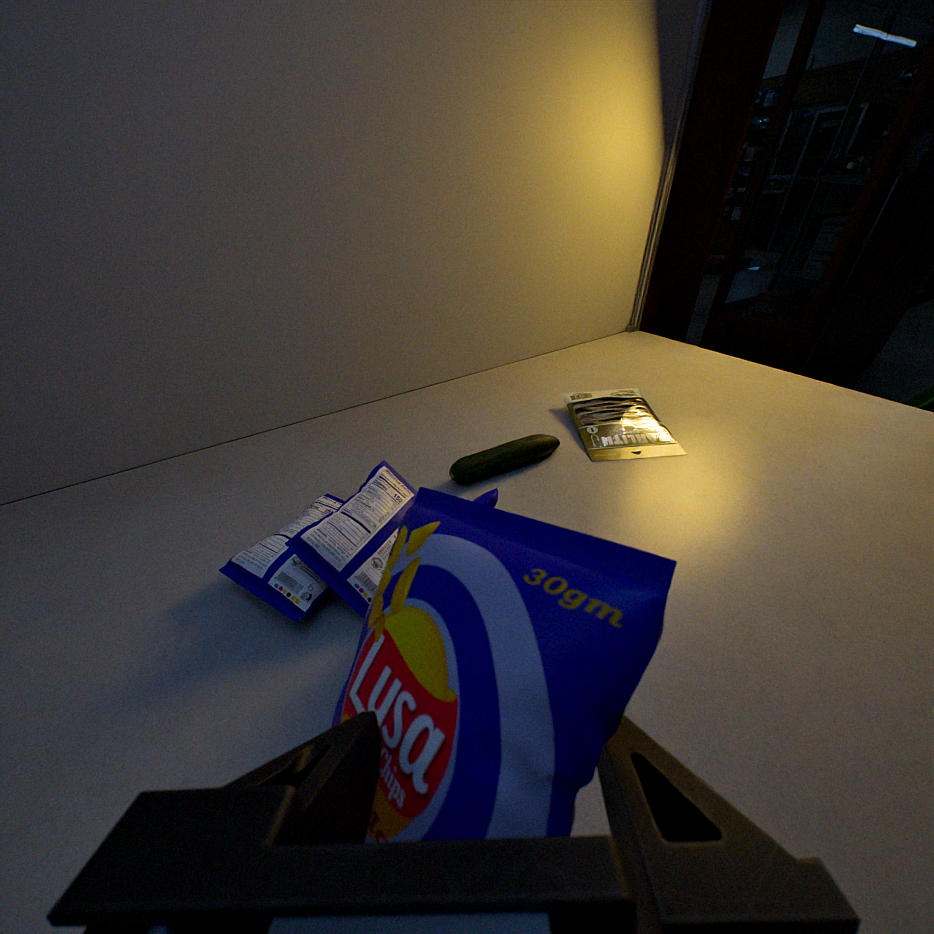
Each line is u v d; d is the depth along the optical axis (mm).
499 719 93
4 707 334
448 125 634
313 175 574
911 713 302
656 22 731
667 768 88
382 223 653
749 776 274
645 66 762
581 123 750
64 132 438
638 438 629
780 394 754
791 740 291
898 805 259
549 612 98
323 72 526
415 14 546
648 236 988
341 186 598
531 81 667
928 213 1889
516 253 813
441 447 648
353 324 708
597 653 90
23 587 441
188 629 389
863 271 1838
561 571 105
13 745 310
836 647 347
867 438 617
